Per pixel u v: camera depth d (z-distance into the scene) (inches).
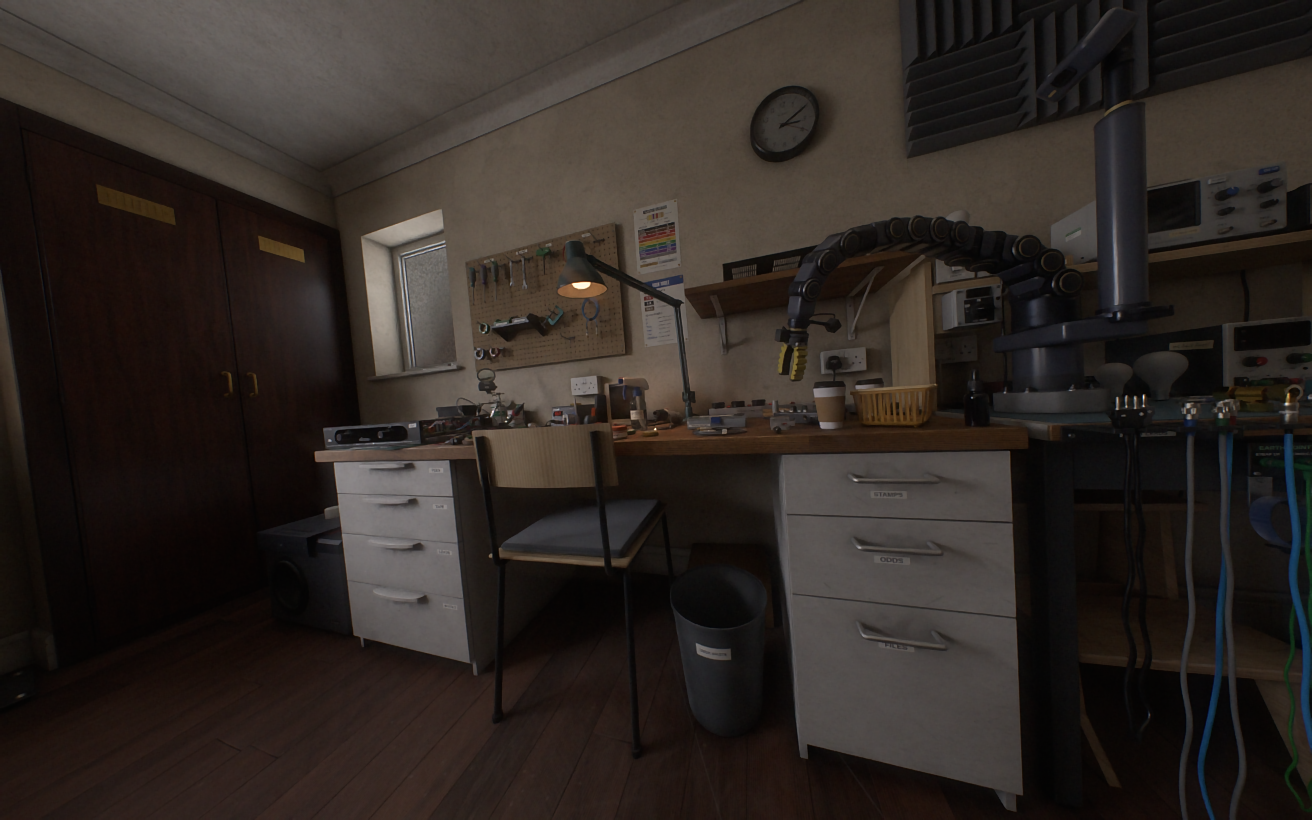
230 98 53.01
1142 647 23.25
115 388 46.86
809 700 24.45
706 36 47.01
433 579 36.16
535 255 57.37
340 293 73.57
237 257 58.95
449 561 35.23
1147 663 18.02
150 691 37.24
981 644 20.94
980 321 29.74
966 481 20.67
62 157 44.24
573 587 52.01
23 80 42.53
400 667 38.00
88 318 45.27
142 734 31.90
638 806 23.28
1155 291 34.75
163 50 45.74
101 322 46.16
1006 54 36.12
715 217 48.36
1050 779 21.75
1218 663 16.94
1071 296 24.02
